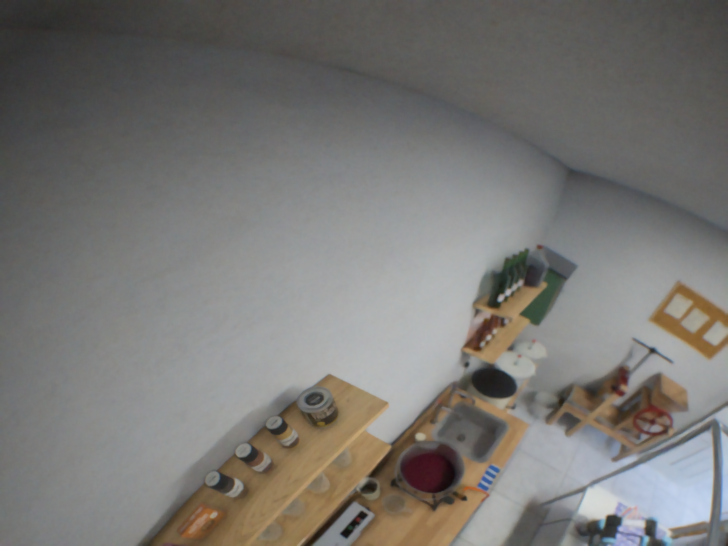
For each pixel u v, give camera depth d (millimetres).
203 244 227
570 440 2636
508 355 2140
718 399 1452
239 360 422
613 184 778
